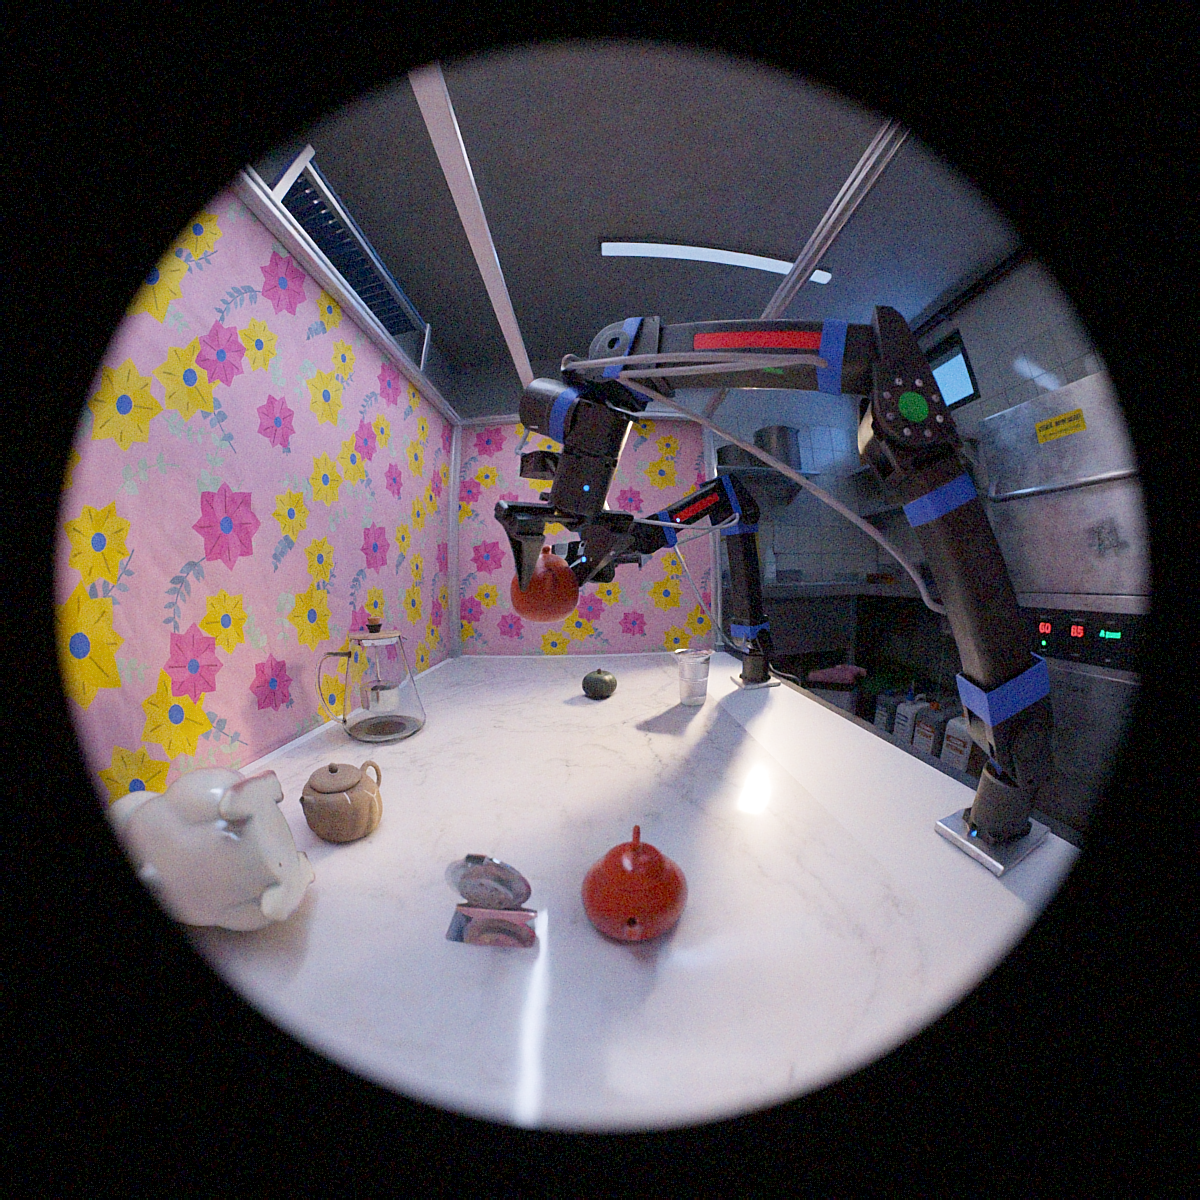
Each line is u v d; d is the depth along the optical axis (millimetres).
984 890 121
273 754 376
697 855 263
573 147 783
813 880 205
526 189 981
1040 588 677
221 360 270
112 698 148
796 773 381
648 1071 78
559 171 901
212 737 280
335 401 546
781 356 216
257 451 376
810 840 255
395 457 808
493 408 2435
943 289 1137
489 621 1208
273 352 362
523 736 546
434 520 1068
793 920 171
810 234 1113
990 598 174
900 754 365
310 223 461
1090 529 467
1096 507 436
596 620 1214
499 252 1348
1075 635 526
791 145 656
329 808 238
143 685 192
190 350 215
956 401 1477
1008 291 797
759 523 2452
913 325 1545
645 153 813
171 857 81
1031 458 661
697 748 485
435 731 545
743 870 235
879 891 170
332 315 475
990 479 862
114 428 141
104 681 141
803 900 187
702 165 847
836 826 265
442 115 192
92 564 136
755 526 749
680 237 1284
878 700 1703
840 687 1423
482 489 1204
